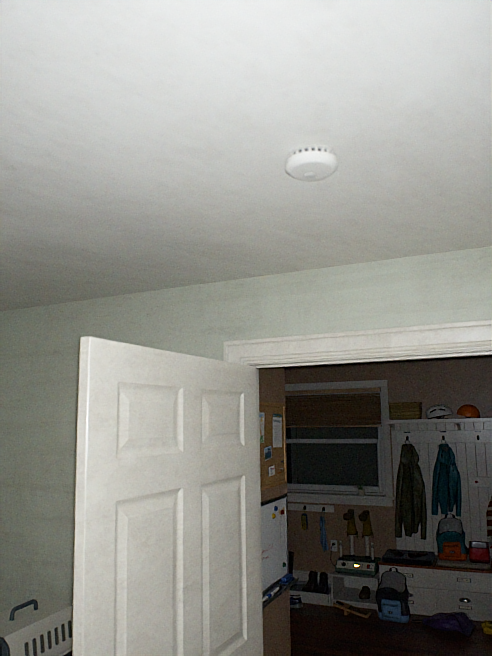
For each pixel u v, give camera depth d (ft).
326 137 4.042
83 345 4.807
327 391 19.429
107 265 7.314
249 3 2.697
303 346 7.478
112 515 4.834
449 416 17.590
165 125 3.846
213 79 3.323
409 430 18.027
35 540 9.067
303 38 2.962
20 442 9.525
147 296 8.794
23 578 9.065
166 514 5.568
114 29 2.865
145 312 8.765
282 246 6.616
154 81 3.332
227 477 6.751
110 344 5.022
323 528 18.507
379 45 3.020
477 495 16.849
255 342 7.781
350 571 16.951
